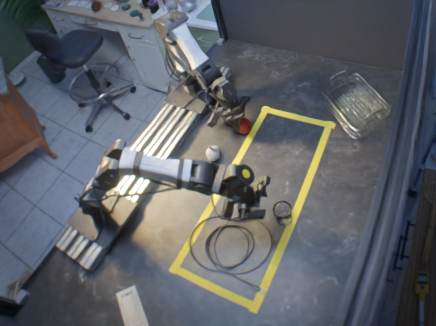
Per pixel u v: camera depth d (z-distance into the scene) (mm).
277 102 1463
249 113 1431
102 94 2456
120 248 992
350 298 282
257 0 1607
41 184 2167
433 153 1650
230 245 991
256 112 1432
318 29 1566
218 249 983
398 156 413
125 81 3008
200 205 1115
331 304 812
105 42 3089
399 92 489
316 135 1306
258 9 1638
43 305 836
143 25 2291
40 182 2181
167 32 1198
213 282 896
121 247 995
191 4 2286
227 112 1262
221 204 1113
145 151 1271
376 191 374
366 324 260
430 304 798
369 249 325
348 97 1439
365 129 1298
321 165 1198
